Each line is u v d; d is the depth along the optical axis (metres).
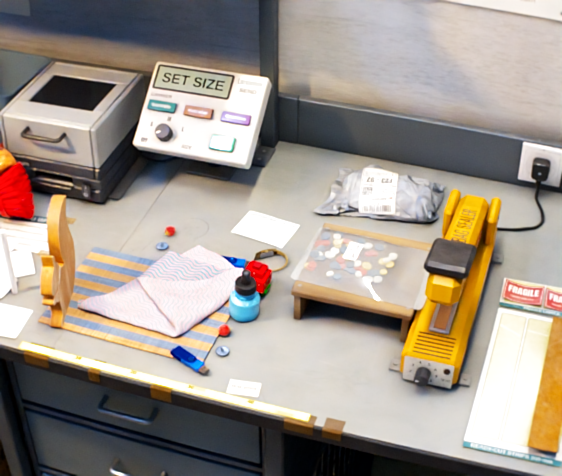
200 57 2.161
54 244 1.700
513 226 1.951
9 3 2.227
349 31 2.012
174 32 2.143
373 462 2.191
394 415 1.583
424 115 2.073
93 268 1.855
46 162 1.982
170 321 1.726
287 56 2.093
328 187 2.050
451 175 2.082
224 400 1.609
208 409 1.619
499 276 1.837
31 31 2.257
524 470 1.491
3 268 1.833
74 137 1.921
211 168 2.095
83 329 1.731
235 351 1.695
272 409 1.594
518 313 1.756
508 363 1.663
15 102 1.978
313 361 1.676
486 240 1.800
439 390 1.623
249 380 1.644
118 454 1.896
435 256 1.562
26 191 1.981
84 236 1.933
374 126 2.082
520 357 1.673
